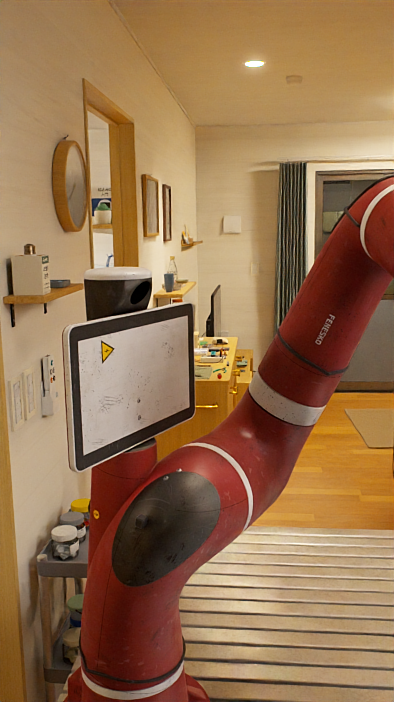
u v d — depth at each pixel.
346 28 3.013
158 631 0.824
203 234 6.097
